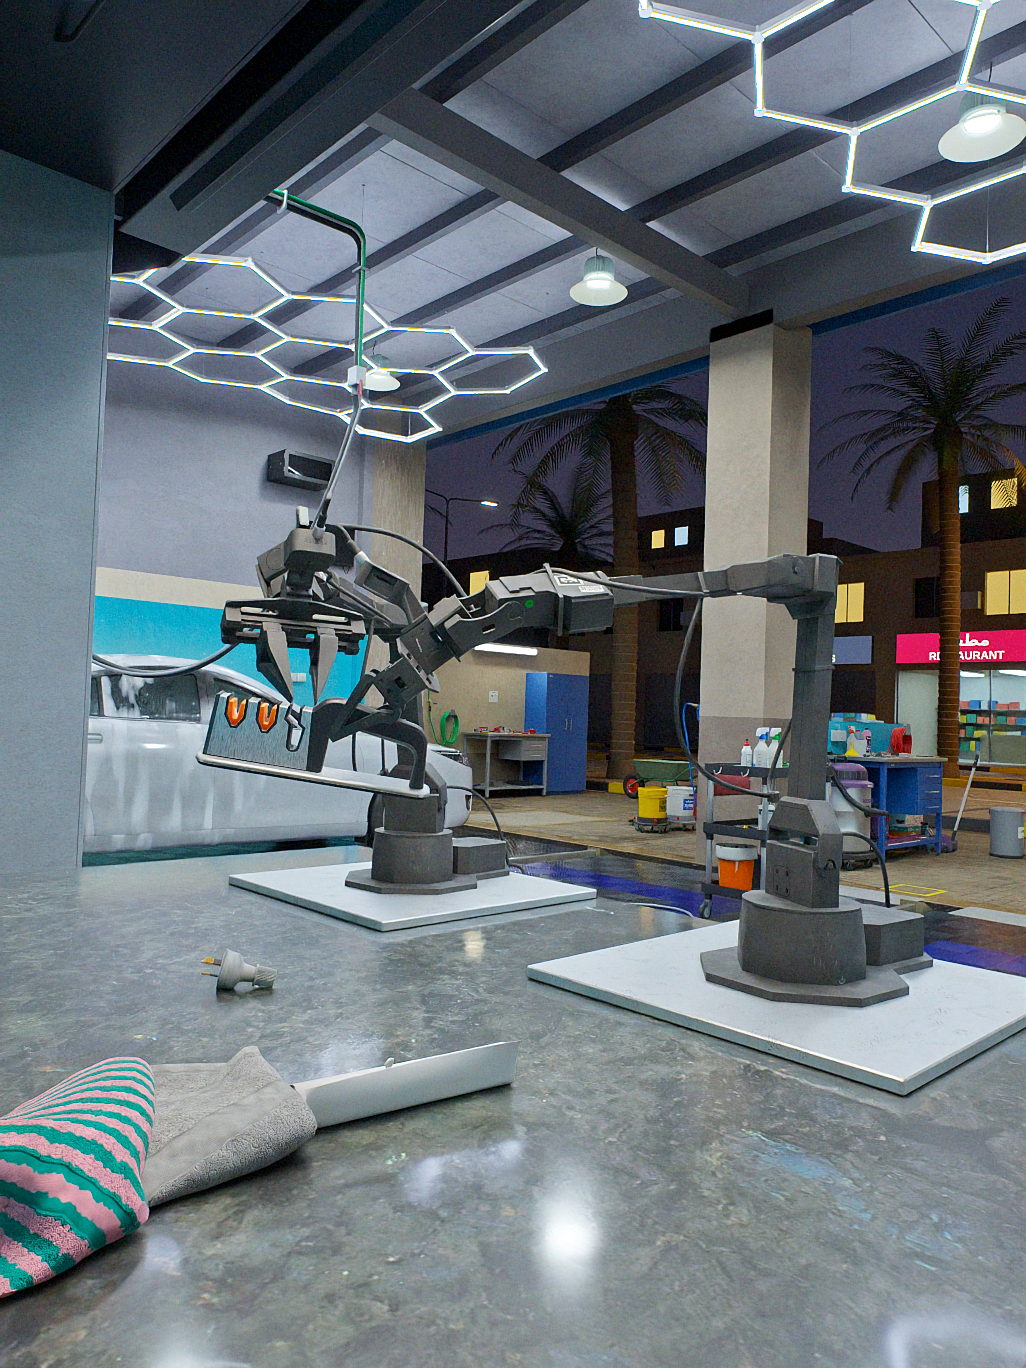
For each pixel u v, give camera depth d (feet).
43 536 7.655
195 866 5.505
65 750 7.767
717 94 18.296
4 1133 1.617
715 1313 1.505
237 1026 2.776
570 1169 1.968
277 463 32.672
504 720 46.058
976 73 16.888
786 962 3.187
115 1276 1.547
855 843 25.246
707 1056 2.664
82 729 7.858
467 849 5.123
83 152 7.439
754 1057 2.669
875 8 15.972
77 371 7.833
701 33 16.692
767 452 24.673
